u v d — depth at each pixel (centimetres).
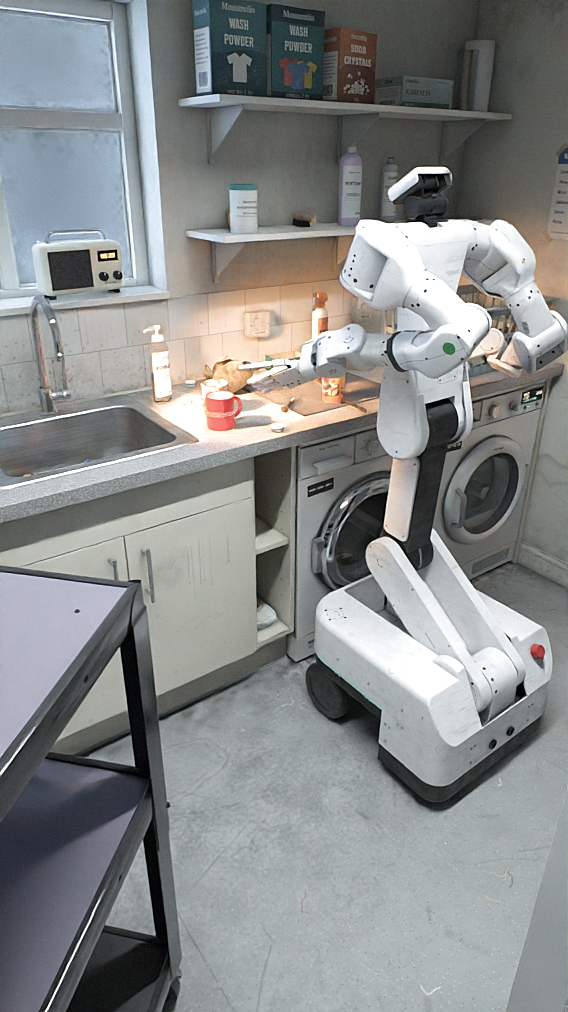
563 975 120.6
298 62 200.1
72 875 98.1
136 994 127.2
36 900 94.7
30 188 199.4
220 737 209.5
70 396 204.4
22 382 202.4
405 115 231.0
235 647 216.0
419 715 175.6
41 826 105.3
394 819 183.8
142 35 190.8
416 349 151.1
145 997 126.8
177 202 210.5
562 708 221.7
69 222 209.2
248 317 236.5
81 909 93.7
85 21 191.5
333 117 231.4
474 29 252.2
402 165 256.0
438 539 201.2
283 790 192.0
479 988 146.3
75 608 92.0
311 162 232.8
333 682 207.8
